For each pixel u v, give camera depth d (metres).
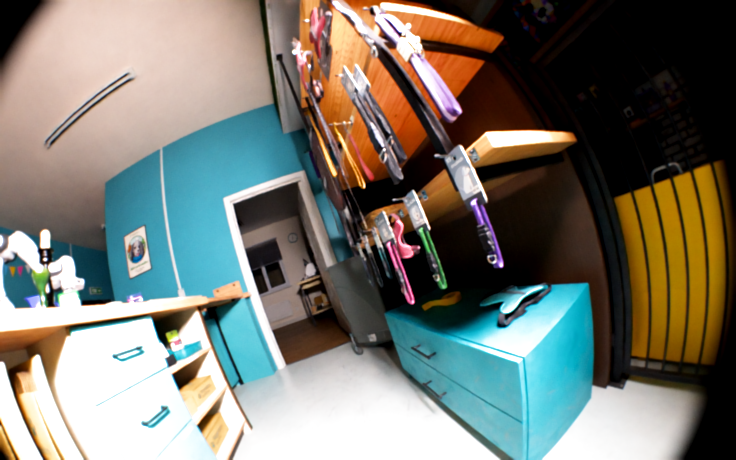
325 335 3.156
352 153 0.931
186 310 1.148
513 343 0.414
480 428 0.524
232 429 1.007
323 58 0.669
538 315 0.455
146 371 0.558
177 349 0.918
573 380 0.370
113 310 0.478
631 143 0.763
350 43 0.648
